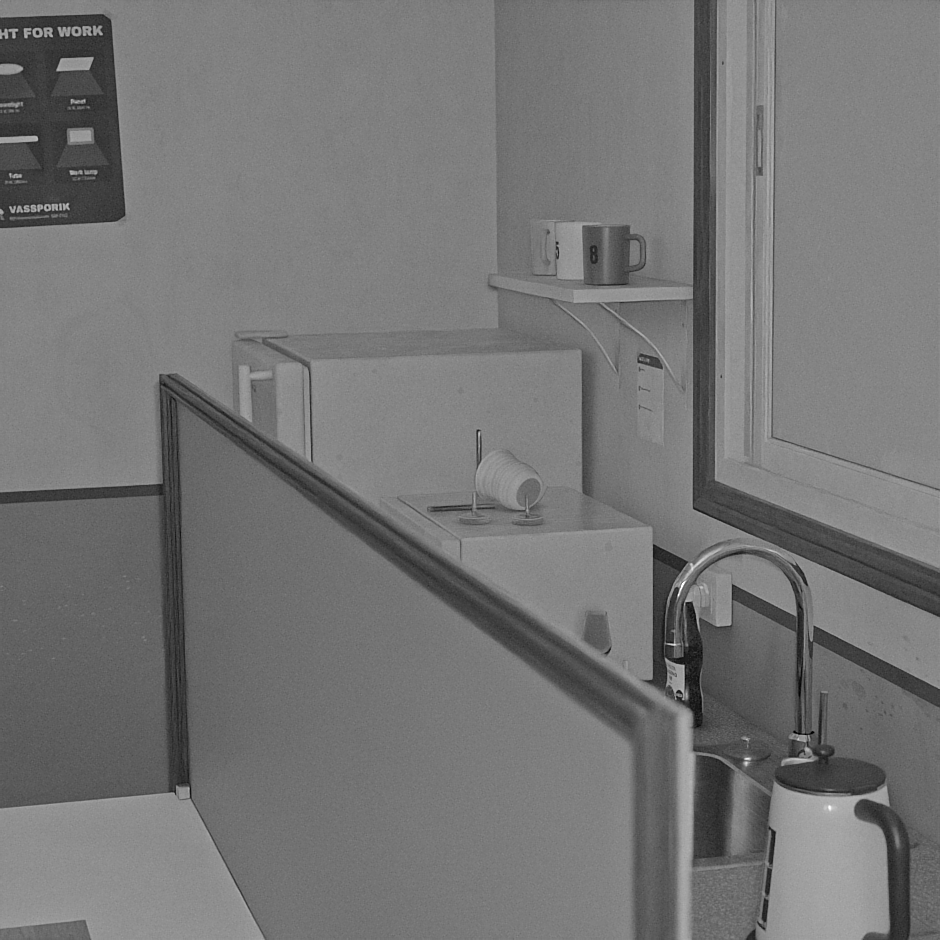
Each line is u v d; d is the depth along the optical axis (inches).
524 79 171.30
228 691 103.46
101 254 173.17
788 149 127.56
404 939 70.37
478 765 60.41
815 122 123.65
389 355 154.51
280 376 151.65
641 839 45.28
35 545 175.13
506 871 58.23
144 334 174.98
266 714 93.51
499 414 156.18
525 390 156.44
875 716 114.39
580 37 156.98
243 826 101.26
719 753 123.11
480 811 60.46
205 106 173.63
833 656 119.24
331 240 177.87
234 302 176.51
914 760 110.16
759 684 129.94
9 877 105.61
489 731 59.12
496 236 181.47
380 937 73.85
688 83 136.31
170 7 171.80
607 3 150.74
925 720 108.72
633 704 45.65
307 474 78.88
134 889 103.65
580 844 51.84
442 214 179.99
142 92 172.18
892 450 116.17
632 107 146.80
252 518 94.28
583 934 51.99
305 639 84.01
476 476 144.33
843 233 120.77
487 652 58.89
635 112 146.26
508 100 176.03
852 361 120.48
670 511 143.60
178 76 172.74
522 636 52.87
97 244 172.98
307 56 175.19
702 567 112.10
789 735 115.56
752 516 127.94
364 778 74.96
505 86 176.67
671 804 45.10
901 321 114.34
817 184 123.82
